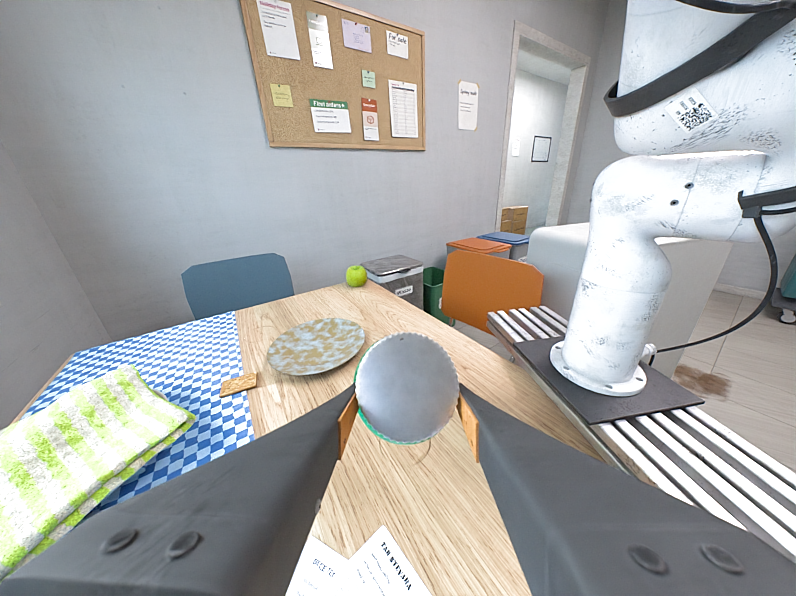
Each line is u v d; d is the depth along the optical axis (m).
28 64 0.810
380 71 1.431
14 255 0.753
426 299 1.786
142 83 0.962
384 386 0.117
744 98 0.182
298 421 0.091
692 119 0.205
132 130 0.983
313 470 0.069
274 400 0.437
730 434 0.299
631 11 0.195
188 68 1.019
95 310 1.072
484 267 0.942
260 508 0.051
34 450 0.278
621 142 0.260
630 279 0.309
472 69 1.786
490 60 1.850
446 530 0.263
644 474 0.269
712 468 0.271
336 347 0.564
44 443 0.286
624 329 0.331
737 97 0.184
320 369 0.480
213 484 0.058
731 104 0.188
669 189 0.262
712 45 0.175
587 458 0.067
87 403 0.333
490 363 0.498
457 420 0.384
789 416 1.132
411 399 0.115
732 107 0.188
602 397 0.353
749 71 0.176
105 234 1.025
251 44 1.090
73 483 0.263
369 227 1.696
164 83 0.994
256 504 0.052
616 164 0.304
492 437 0.080
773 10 0.158
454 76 1.721
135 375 0.386
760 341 1.632
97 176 0.967
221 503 0.052
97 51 0.880
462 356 0.522
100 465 0.280
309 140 1.334
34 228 0.864
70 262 0.992
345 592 0.224
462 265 1.014
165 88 1.000
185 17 0.973
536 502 0.053
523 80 4.172
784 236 1.973
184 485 0.057
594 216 0.325
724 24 0.168
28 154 0.862
